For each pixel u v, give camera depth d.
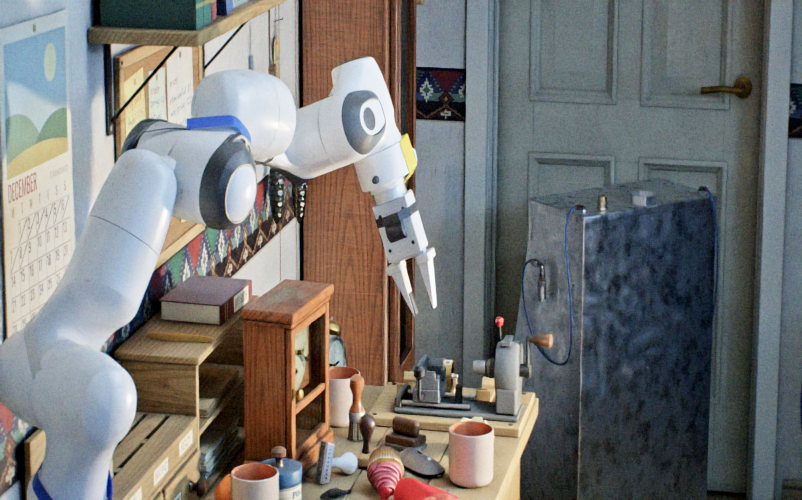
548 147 5.714
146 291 3.536
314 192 4.569
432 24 5.616
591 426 5.054
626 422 5.119
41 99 2.998
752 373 5.670
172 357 3.326
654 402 5.164
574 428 5.050
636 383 5.118
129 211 2.736
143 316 3.525
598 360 5.034
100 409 2.638
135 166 2.756
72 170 3.153
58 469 2.693
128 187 2.745
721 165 5.616
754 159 5.599
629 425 5.127
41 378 2.690
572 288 5.003
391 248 3.285
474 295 5.715
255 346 3.421
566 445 5.086
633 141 5.661
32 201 2.976
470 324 5.732
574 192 5.185
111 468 3.080
